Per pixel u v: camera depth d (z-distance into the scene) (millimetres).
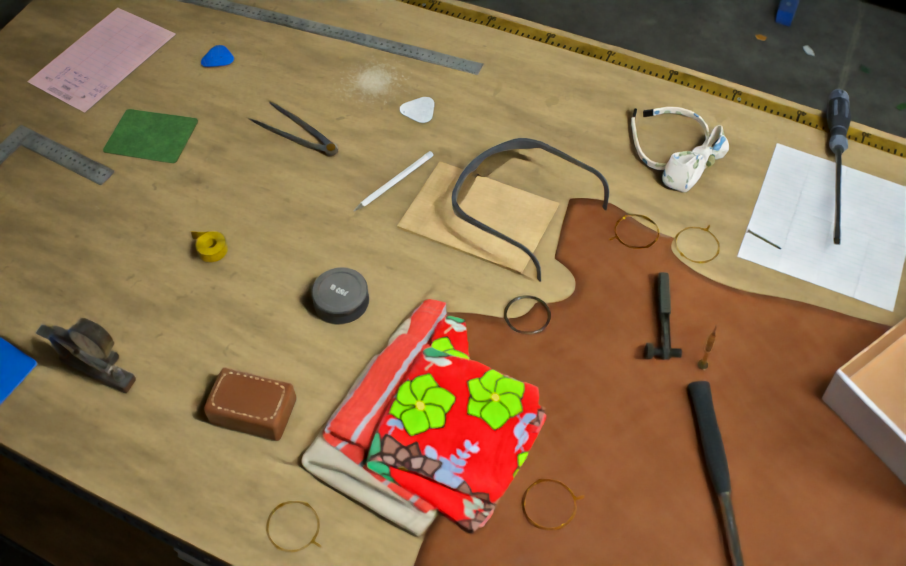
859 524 1072
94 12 1630
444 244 1317
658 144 1418
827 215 1334
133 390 1201
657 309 1250
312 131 1438
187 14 1616
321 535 1088
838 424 1147
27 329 1257
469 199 1359
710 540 1070
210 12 1617
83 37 1591
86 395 1198
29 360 1226
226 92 1502
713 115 1450
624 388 1185
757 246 1306
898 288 1262
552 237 1323
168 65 1543
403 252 1315
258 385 1160
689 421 1156
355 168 1403
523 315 1252
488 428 1144
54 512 1812
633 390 1183
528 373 1201
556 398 1180
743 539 1069
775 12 2905
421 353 1190
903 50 2804
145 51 1563
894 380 1177
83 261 1319
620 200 1358
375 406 1159
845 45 2816
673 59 2785
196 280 1296
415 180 1387
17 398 1196
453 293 1274
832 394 1143
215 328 1252
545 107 1465
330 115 1466
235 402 1148
